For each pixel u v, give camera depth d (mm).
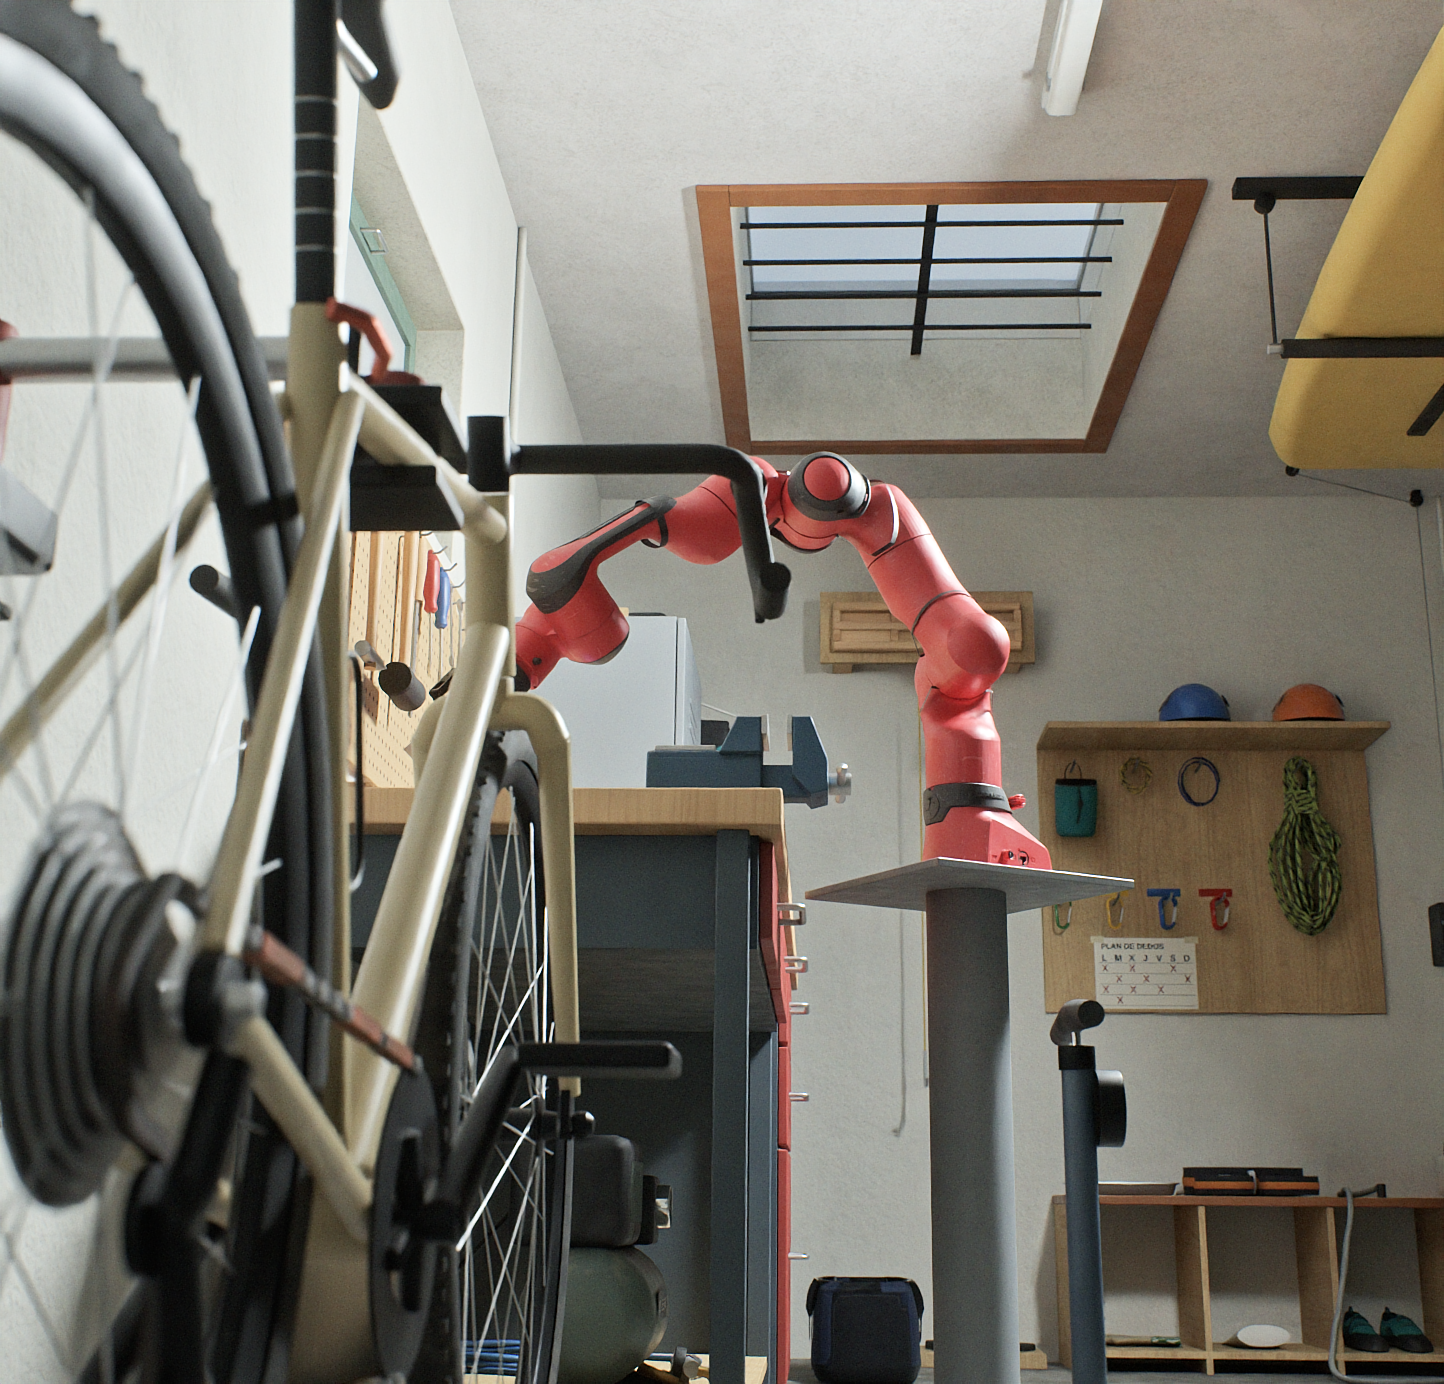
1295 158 4074
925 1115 5511
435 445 1277
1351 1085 5489
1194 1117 5480
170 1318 626
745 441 5568
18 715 758
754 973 2499
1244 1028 5545
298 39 1008
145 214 733
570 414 5333
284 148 2472
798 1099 3650
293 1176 929
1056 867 5682
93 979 605
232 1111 617
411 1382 1293
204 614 2147
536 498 4686
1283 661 5852
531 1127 1607
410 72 3238
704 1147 3326
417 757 1557
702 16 3609
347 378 1031
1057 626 5912
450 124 3591
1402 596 5896
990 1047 2588
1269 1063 5515
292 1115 767
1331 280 3861
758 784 2416
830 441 5595
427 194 3379
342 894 1018
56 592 1730
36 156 661
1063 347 5655
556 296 4728
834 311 5717
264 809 708
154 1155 634
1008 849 2678
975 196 4206
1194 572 5944
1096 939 5616
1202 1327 5000
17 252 1646
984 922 2635
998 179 4170
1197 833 5694
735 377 5138
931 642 2727
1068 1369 5062
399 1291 1027
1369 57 3715
